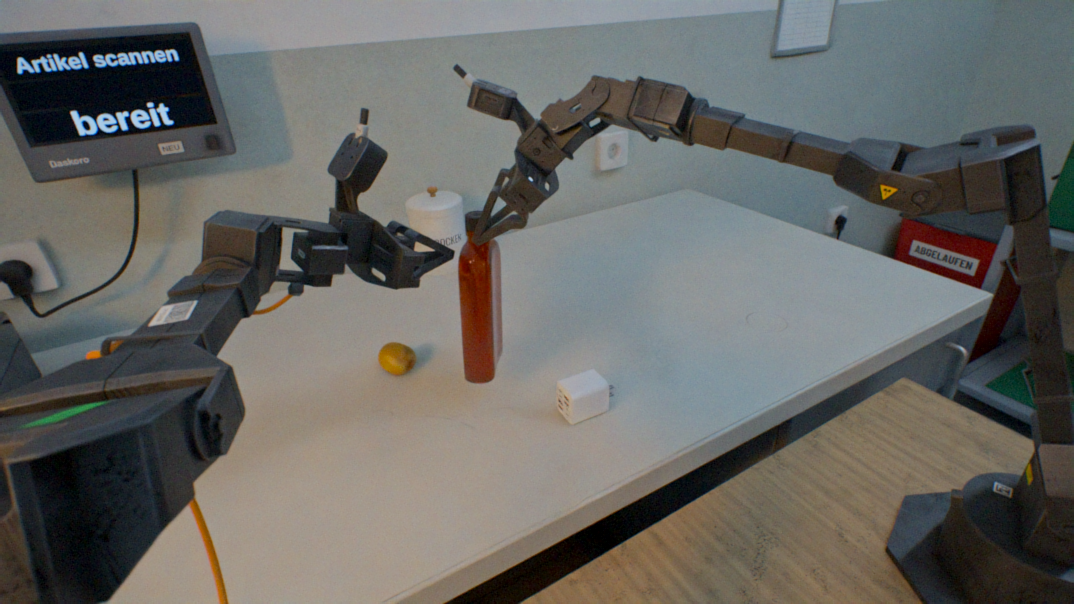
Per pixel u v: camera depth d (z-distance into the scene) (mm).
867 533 599
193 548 561
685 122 523
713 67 1405
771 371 772
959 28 1863
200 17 861
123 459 181
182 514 599
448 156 1150
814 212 1869
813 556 578
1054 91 1865
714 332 866
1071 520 447
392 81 1037
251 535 571
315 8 931
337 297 1030
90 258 913
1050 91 1874
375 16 980
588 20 1185
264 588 518
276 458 668
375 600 503
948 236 1951
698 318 905
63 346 920
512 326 910
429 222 1036
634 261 1107
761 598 541
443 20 1039
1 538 158
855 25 1604
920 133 1999
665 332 873
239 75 915
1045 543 472
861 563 569
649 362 804
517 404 735
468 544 550
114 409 193
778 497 647
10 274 836
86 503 180
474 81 578
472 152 1173
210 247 397
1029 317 433
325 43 959
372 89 1026
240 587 520
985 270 1881
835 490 652
